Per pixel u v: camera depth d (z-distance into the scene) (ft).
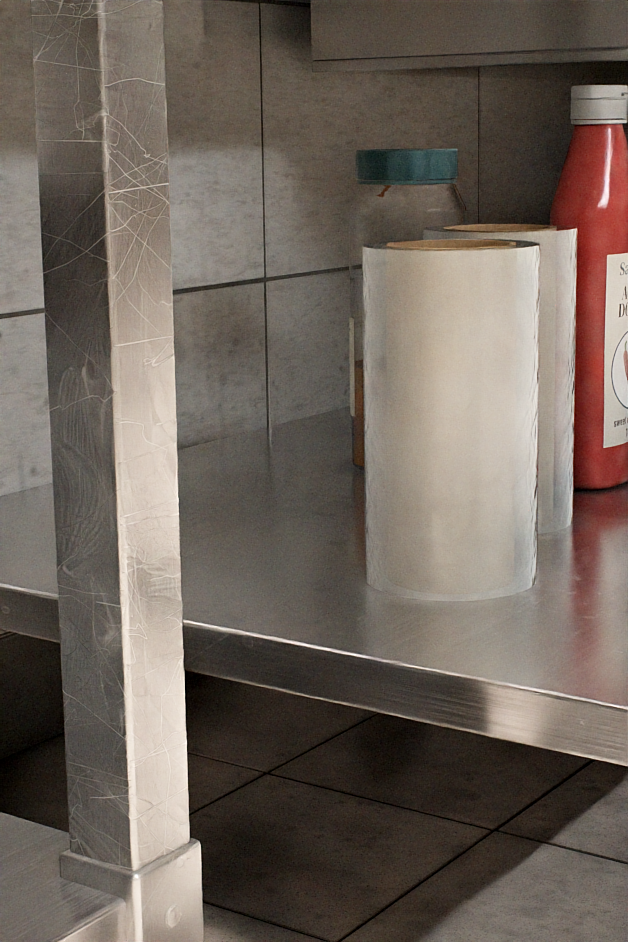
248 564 3.449
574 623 3.007
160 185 2.284
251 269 5.023
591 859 3.717
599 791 4.096
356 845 3.810
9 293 4.210
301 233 5.218
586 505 3.932
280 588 3.266
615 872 3.650
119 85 2.196
